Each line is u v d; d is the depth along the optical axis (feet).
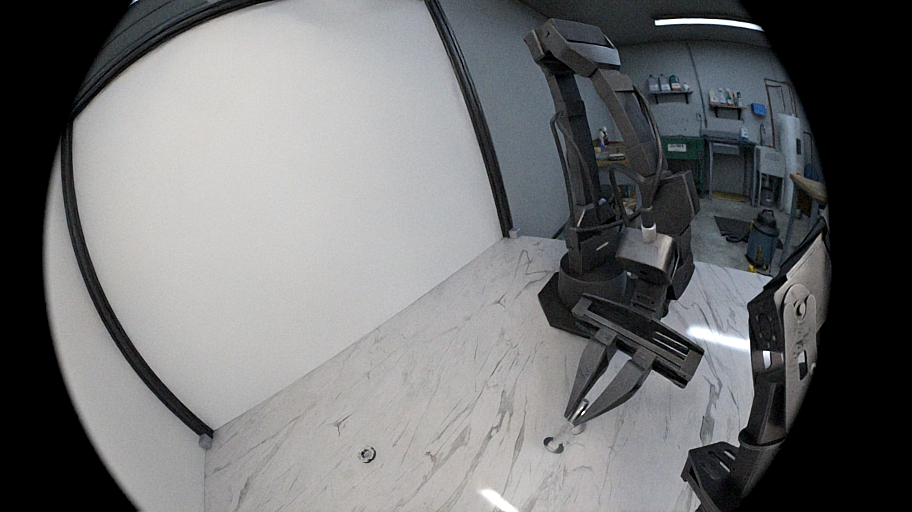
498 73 3.371
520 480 0.526
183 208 0.780
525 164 4.116
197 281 0.887
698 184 6.017
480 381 1.019
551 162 4.780
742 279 0.571
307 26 0.935
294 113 1.102
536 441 0.650
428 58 1.564
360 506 0.524
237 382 1.056
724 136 4.005
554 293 1.351
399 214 1.682
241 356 1.086
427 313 1.679
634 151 0.549
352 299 1.555
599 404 0.443
